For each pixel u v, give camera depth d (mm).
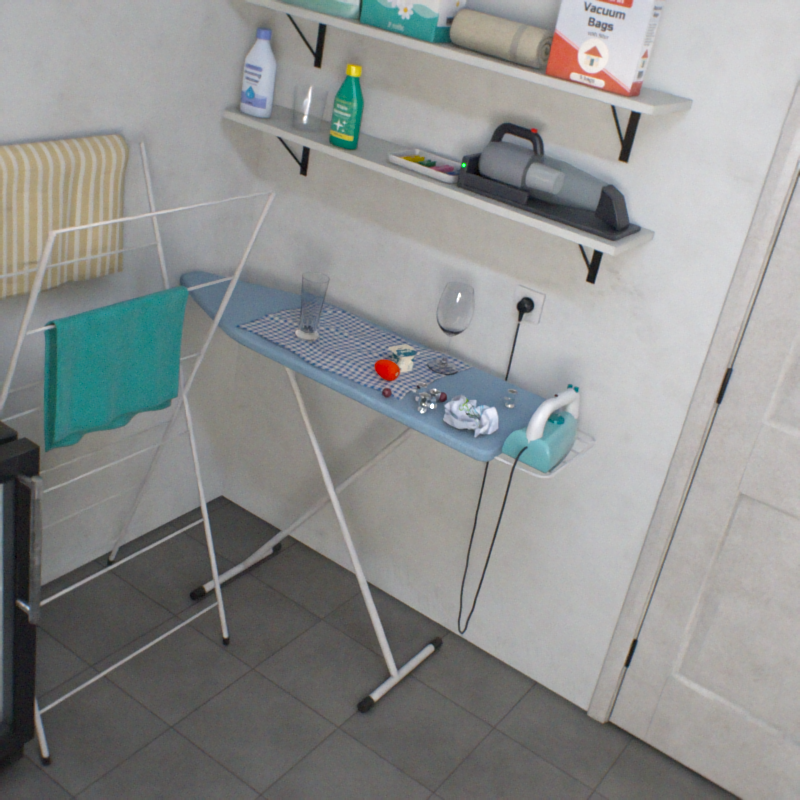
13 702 2198
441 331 2783
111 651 2742
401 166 2486
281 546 3266
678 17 2199
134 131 2561
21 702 2213
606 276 2460
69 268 2441
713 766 2667
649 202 2348
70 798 2307
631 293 2435
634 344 2466
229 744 2525
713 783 2687
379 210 2792
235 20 2697
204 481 3386
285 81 2856
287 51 2824
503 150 2359
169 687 2661
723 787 2667
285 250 3028
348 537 2767
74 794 2318
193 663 2754
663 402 2464
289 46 2815
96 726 2504
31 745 2420
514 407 2467
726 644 2552
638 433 2525
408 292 2811
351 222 2858
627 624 2680
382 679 2824
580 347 2553
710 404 2385
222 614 2814
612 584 2690
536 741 2714
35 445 1964
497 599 2927
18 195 2234
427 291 2774
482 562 2922
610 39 2090
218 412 3302
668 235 2344
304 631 2946
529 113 2459
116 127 2509
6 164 2174
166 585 3024
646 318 2430
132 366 2247
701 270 2322
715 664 2585
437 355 2659
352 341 2646
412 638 3000
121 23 2402
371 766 2540
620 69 2096
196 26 2595
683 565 2556
